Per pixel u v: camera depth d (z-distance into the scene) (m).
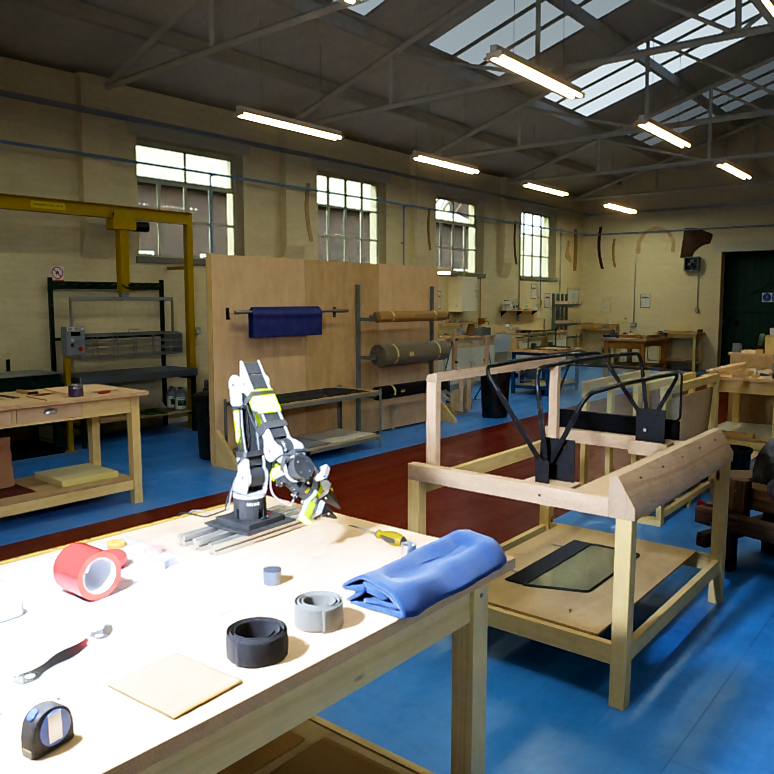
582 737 2.559
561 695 2.839
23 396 5.201
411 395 9.035
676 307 16.644
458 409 9.904
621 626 2.702
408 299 8.863
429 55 9.490
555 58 10.523
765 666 3.047
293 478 1.911
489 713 2.717
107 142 8.191
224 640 1.451
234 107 9.761
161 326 8.941
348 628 1.507
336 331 7.934
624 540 2.669
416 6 8.449
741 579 4.019
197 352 9.471
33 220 7.735
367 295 8.284
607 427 4.021
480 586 1.802
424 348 8.586
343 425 8.120
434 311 8.819
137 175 8.814
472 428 8.877
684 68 11.938
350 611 1.590
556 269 16.972
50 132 7.806
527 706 2.763
